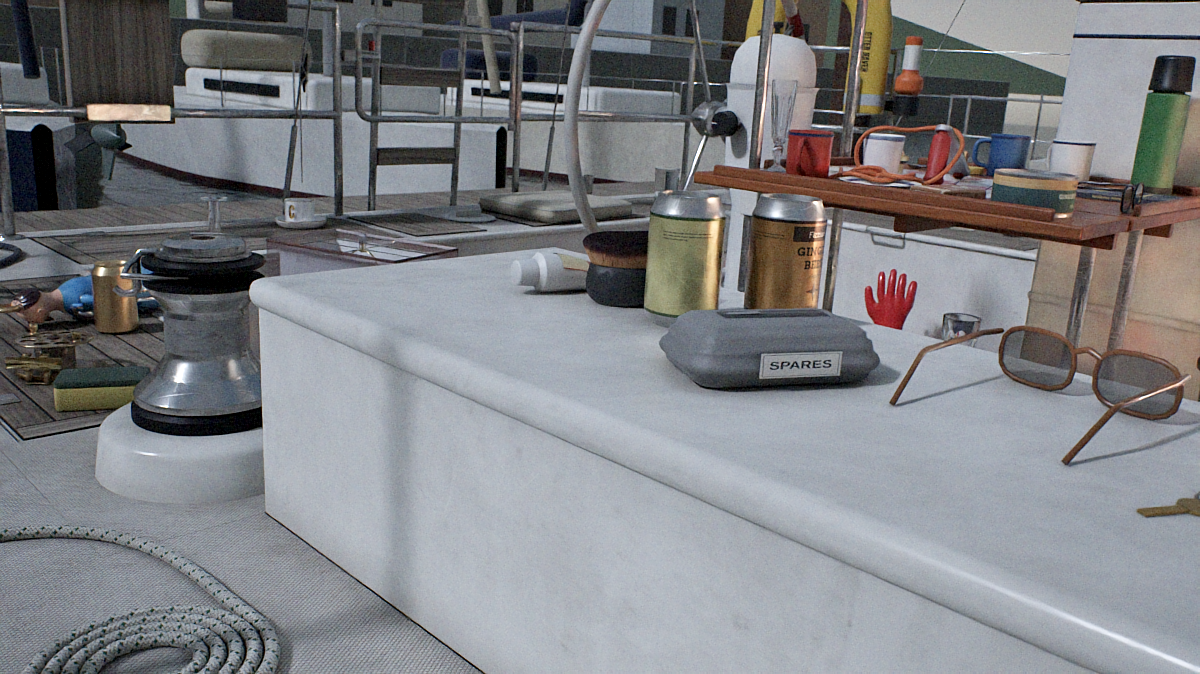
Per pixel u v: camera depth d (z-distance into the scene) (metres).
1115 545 0.496
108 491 1.072
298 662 0.789
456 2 3.187
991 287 3.173
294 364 0.946
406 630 0.842
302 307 0.906
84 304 1.693
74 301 1.684
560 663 0.714
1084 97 2.159
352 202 8.436
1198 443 0.653
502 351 0.774
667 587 0.624
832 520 0.520
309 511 0.967
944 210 1.566
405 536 0.844
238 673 0.751
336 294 0.929
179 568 0.910
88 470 1.121
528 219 3.136
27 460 1.139
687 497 0.601
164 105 2.567
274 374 0.980
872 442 0.621
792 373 0.708
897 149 1.895
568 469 0.677
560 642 0.710
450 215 3.099
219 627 0.811
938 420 0.670
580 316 0.898
